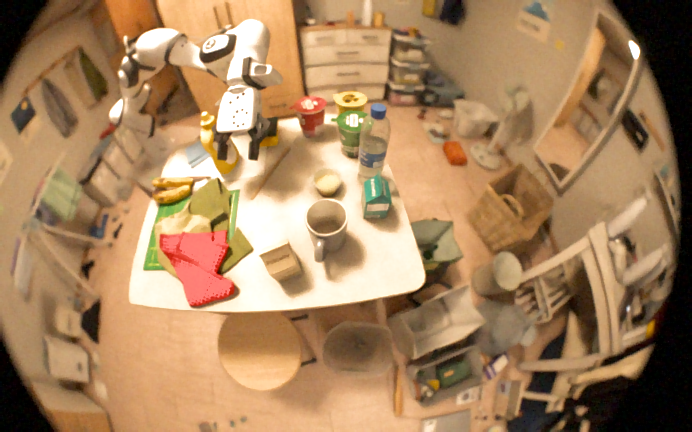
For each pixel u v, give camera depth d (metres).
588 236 0.399
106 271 1.116
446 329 0.898
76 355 0.522
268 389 0.485
